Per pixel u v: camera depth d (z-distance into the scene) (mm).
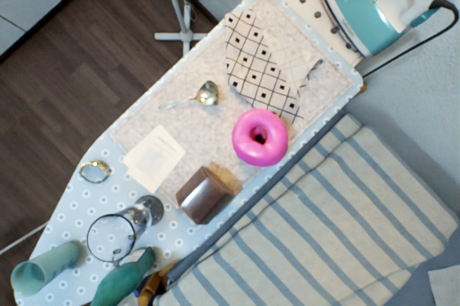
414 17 372
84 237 436
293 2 479
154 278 797
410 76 617
